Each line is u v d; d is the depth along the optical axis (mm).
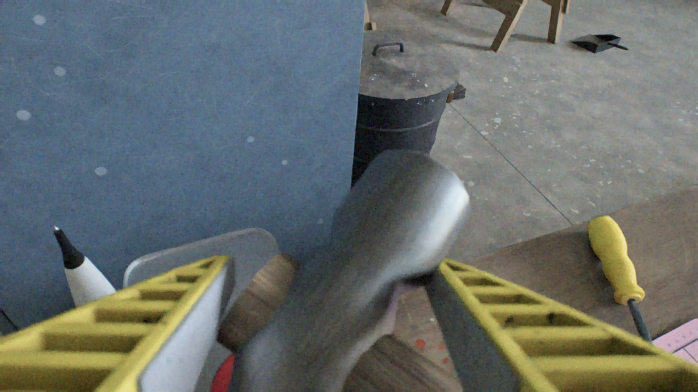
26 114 373
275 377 96
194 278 109
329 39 435
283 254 119
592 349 77
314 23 419
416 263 110
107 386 59
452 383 101
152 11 359
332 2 412
